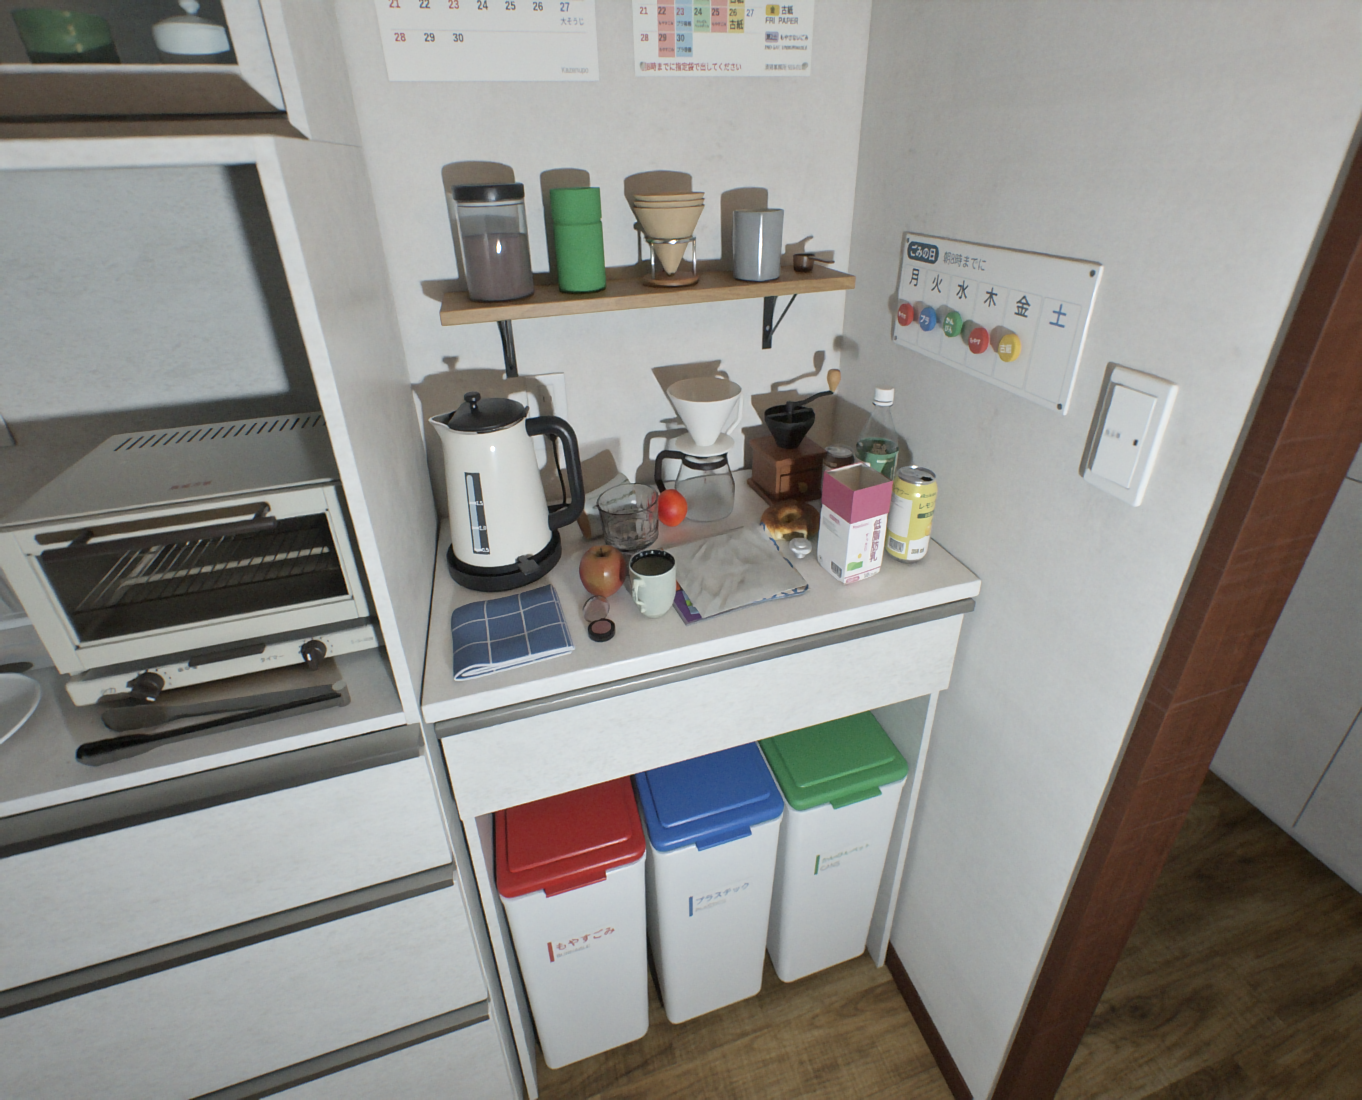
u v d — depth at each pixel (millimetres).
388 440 774
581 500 961
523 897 955
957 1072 1157
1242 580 608
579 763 853
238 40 574
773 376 1208
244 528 657
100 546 626
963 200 861
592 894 1000
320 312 553
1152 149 612
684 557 978
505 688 758
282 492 696
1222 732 720
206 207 845
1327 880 1498
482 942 967
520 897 955
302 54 613
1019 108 753
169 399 923
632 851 989
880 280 1070
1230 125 546
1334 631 1404
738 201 1058
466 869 913
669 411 1176
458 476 881
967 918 1071
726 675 864
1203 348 591
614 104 950
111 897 696
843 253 1148
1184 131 582
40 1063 761
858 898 1241
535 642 807
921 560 966
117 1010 761
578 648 814
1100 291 684
